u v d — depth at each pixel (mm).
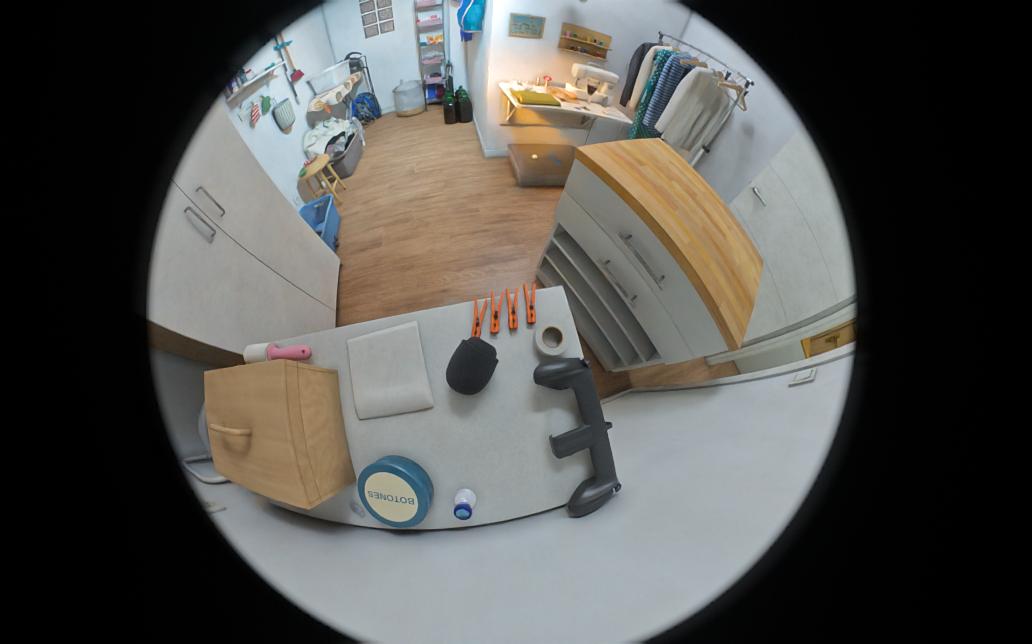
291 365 222
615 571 119
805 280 424
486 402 351
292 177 1117
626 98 1079
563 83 1151
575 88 1023
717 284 440
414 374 351
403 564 172
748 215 734
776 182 446
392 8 694
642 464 356
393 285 1360
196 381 315
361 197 1599
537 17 590
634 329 902
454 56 1550
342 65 919
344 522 244
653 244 544
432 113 2151
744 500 101
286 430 177
